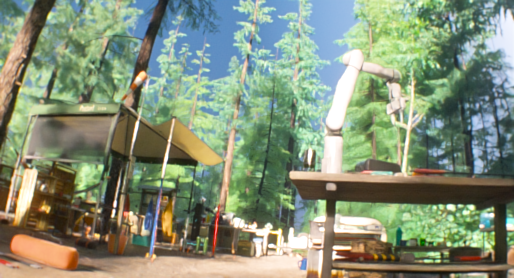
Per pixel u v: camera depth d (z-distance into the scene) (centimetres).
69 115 473.6
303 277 396.2
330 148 160.8
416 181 142.0
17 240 193.7
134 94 883.2
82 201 599.6
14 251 191.6
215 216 950.6
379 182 145.7
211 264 456.8
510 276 381.8
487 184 134.0
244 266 494.2
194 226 863.3
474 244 722.4
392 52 2168.5
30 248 189.3
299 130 3313.4
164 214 695.6
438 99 1963.6
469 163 1633.4
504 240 148.7
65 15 1973.6
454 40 1974.3
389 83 189.6
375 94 2353.7
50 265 186.1
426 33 2094.3
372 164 181.3
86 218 685.1
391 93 182.8
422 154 2463.1
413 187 149.7
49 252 187.0
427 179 141.2
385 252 373.2
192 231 861.2
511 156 1725.5
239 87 2830.2
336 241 643.1
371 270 161.5
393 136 2266.5
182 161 738.3
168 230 678.8
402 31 2255.5
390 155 2256.3
